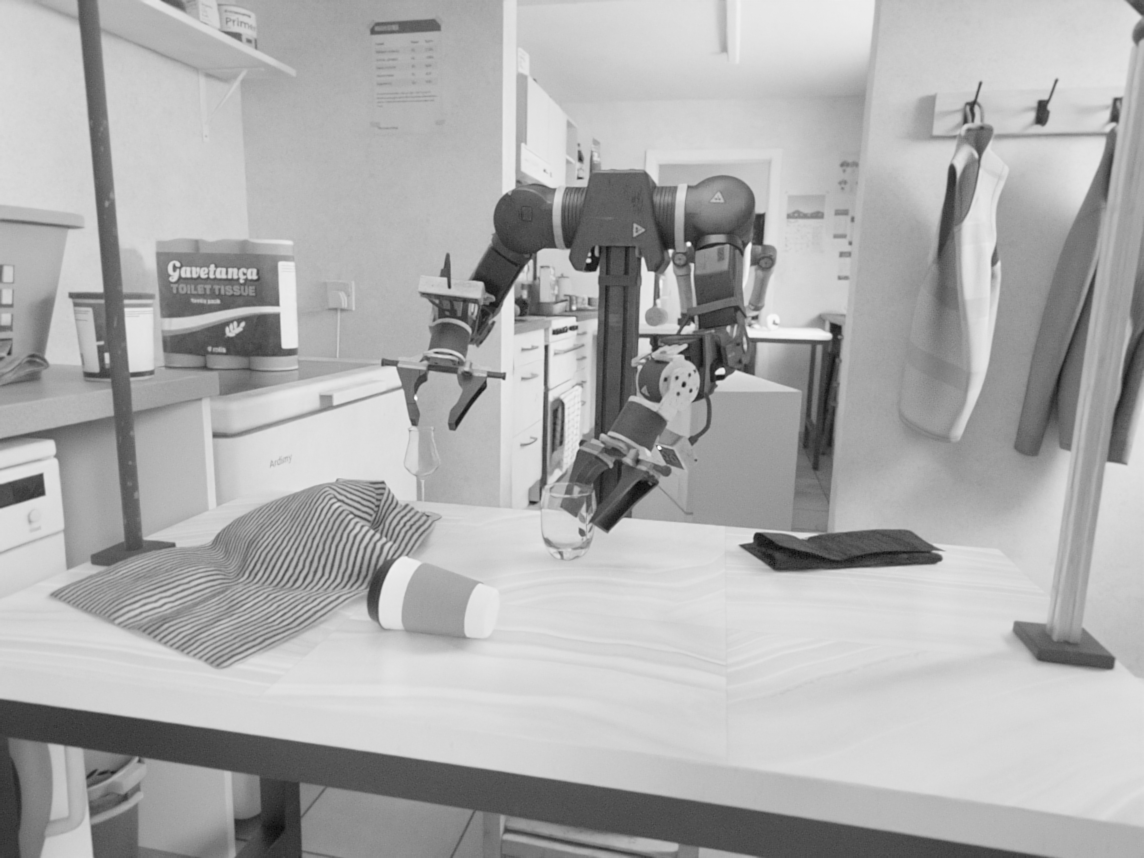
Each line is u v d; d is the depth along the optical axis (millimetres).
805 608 756
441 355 1061
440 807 1555
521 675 613
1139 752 532
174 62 1954
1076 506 651
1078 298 1714
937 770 505
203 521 984
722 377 1024
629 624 711
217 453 1325
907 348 1942
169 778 1394
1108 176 1718
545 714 559
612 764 522
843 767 505
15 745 909
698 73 4933
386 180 2163
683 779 513
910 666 644
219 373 1697
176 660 626
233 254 1719
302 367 1853
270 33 2164
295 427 1504
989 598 794
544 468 3676
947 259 1828
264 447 1407
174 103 1961
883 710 576
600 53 4559
